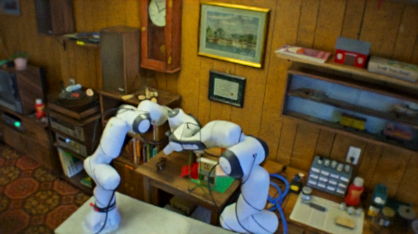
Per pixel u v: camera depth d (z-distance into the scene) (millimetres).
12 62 2895
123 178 2689
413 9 1489
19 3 3086
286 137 2133
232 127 1245
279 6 1839
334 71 1817
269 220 1319
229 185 1968
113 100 2619
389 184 1880
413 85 1411
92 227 1635
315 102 1932
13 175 3031
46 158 2947
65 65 3018
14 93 2801
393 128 1676
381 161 1858
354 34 1685
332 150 1999
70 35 2642
